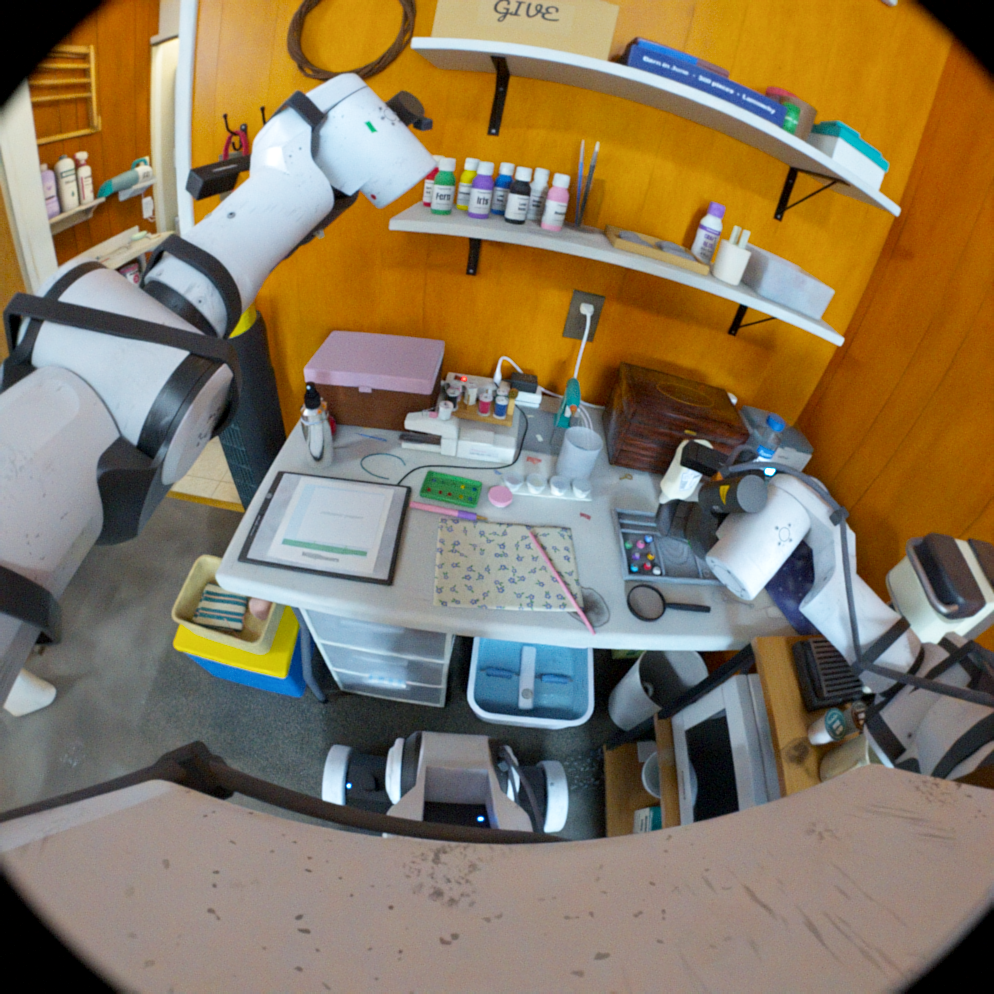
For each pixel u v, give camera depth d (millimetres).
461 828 122
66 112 603
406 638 920
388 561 624
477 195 590
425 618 581
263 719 1011
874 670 232
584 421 965
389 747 1048
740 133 496
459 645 1317
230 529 1438
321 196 230
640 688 1027
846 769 341
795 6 308
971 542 357
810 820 55
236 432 829
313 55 459
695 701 768
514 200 592
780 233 692
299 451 758
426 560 645
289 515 645
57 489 102
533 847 58
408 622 585
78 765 663
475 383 910
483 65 461
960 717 158
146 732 848
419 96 554
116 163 1040
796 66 410
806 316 652
